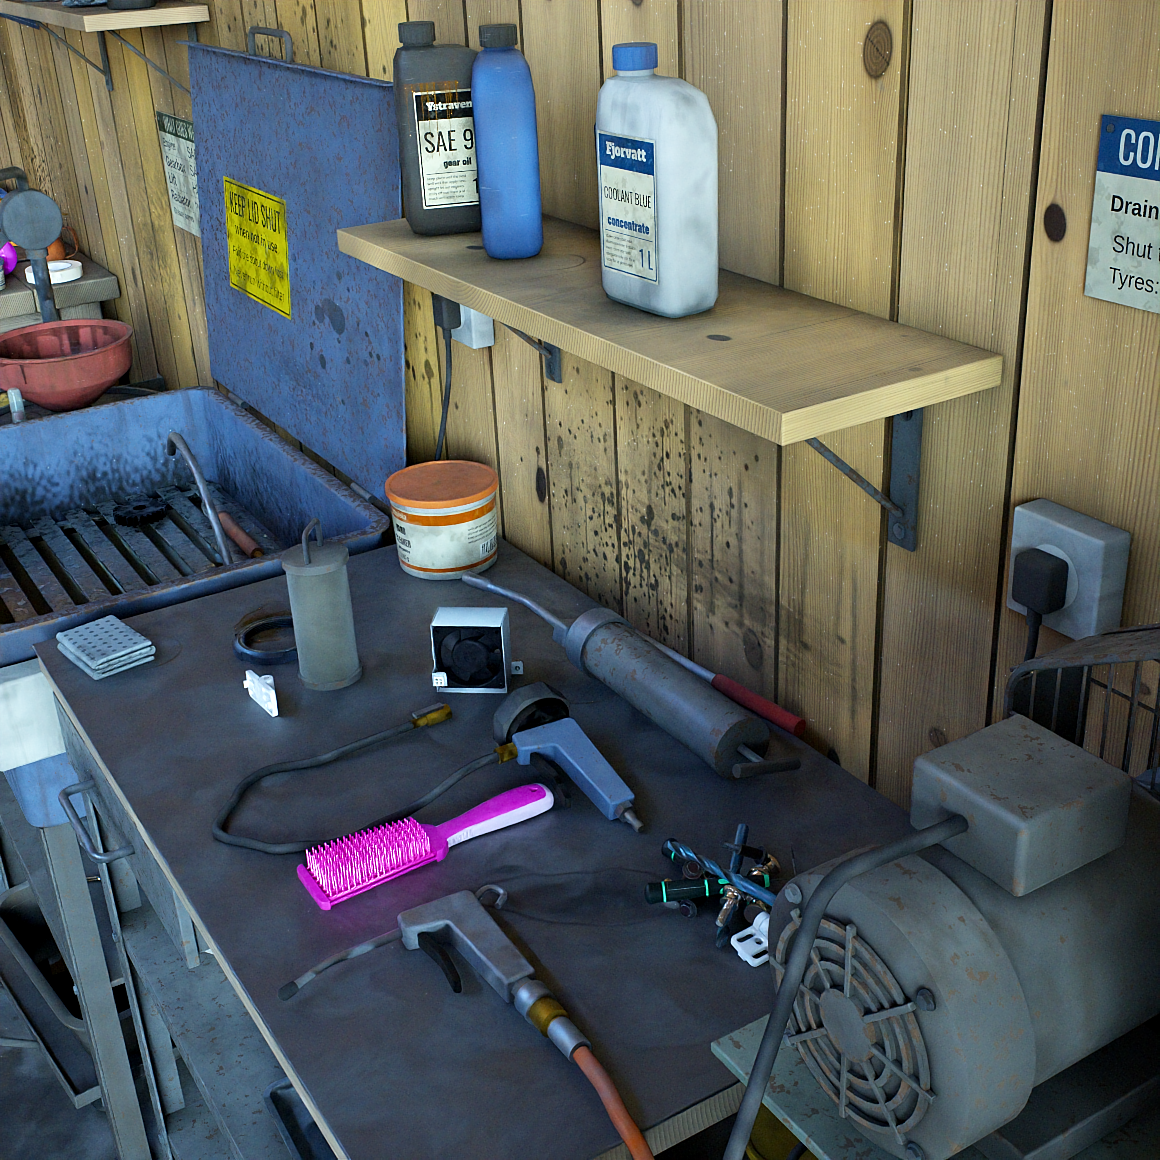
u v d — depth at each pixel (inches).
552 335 49.41
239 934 46.94
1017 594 42.54
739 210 52.60
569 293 51.93
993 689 48.04
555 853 50.06
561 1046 40.90
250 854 50.79
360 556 72.72
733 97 51.22
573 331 48.13
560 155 61.97
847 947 29.06
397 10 71.39
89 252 138.88
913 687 51.32
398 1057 41.74
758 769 51.61
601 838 50.71
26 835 89.98
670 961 44.87
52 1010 91.38
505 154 54.65
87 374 99.90
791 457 53.75
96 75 120.43
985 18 40.92
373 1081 40.95
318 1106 40.20
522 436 71.92
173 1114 78.00
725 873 46.37
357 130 72.15
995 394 44.34
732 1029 42.14
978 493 46.07
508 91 53.84
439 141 59.10
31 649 68.36
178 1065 90.26
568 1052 40.60
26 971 89.08
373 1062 41.60
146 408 96.74
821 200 48.65
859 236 47.54
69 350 107.63
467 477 70.47
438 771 54.96
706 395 42.55
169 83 104.69
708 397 42.49
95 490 96.83
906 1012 27.93
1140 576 41.31
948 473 46.99
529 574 70.00
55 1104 87.80
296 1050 42.17
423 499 68.23
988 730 31.23
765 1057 28.03
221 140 89.03
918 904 28.59
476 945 44.53
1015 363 43.34
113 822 59.43
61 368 98.88
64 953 79.90
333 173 75.60
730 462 57.25
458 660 59.73
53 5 99.40
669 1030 42.22
